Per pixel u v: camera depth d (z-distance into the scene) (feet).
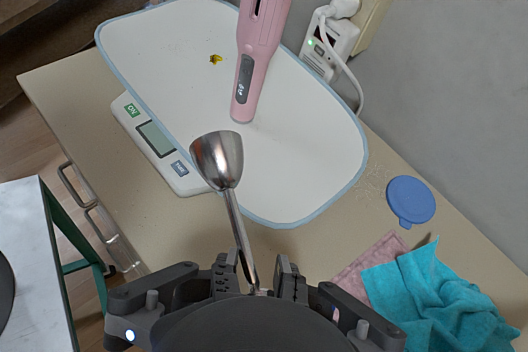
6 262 1.712
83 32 4.992
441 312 1.498
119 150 1.752
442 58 1.629
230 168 0.802
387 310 1.527
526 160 1.568
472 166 1.798
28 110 4.763
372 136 2.123
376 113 2.112
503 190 1.730
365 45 1.861
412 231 1.828
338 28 1.659
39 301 1.675
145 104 1.585
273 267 1.592
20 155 4.402
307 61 1.925
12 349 1.552
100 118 1.829
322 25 1.568
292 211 1.542
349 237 1.742
